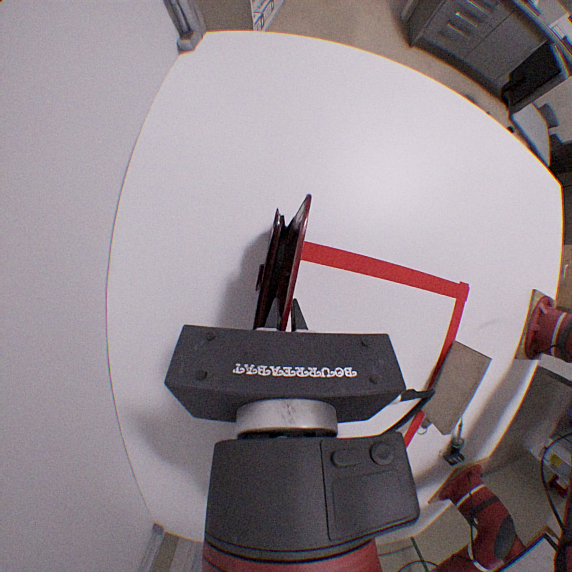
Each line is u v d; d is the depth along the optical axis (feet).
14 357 0.442
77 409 0.841
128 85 0.717
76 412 0.827
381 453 0.259
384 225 1.183
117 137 0.857
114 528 0.799
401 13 2.626
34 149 0.383
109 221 1.050
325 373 0.365
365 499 0.203
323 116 1.079
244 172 1.110
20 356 0.479
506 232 1.227
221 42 0.942
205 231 1.142
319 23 2.781
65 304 0.793
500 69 2.069
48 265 0.647
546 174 1.171
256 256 1.174
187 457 1.344
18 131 0.266
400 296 1.242
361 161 1.127
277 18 2.715
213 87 1.012
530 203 1.205
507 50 1.437
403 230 1.191
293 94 1.049
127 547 0.828
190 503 1.446
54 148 0.485
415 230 1.194
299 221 0.609
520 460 4.803
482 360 0.983
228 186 1.116
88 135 0.647
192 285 1.177
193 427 1.302
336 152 1.115
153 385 1.248
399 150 1.124
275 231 0.856
